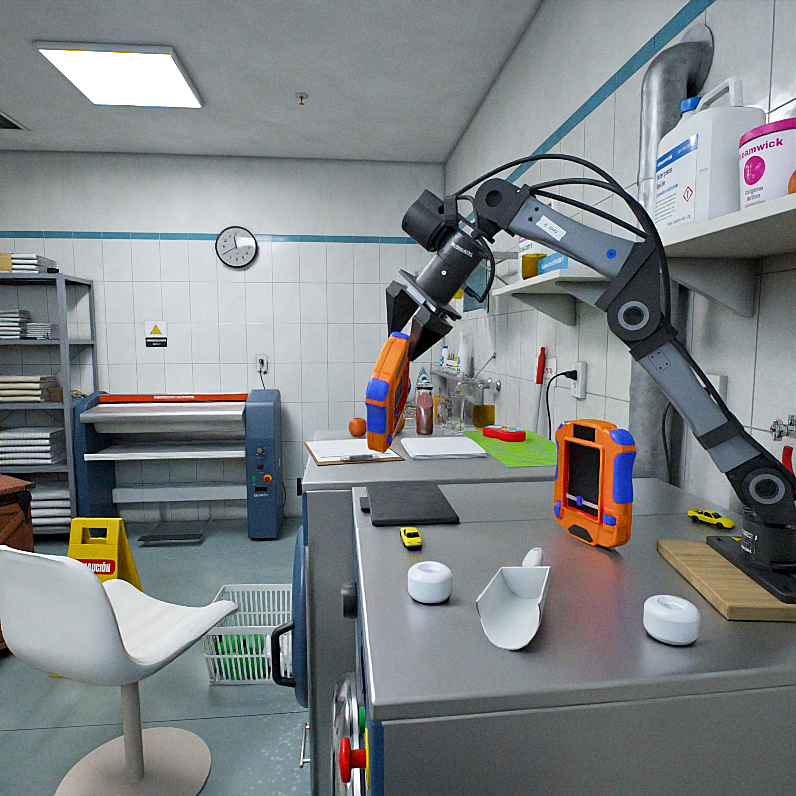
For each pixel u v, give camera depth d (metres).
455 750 0.482
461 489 1.140
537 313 2.225
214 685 2.151
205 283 3.974
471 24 2.265
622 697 0.496
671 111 1.189
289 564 3.328
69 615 1.324
